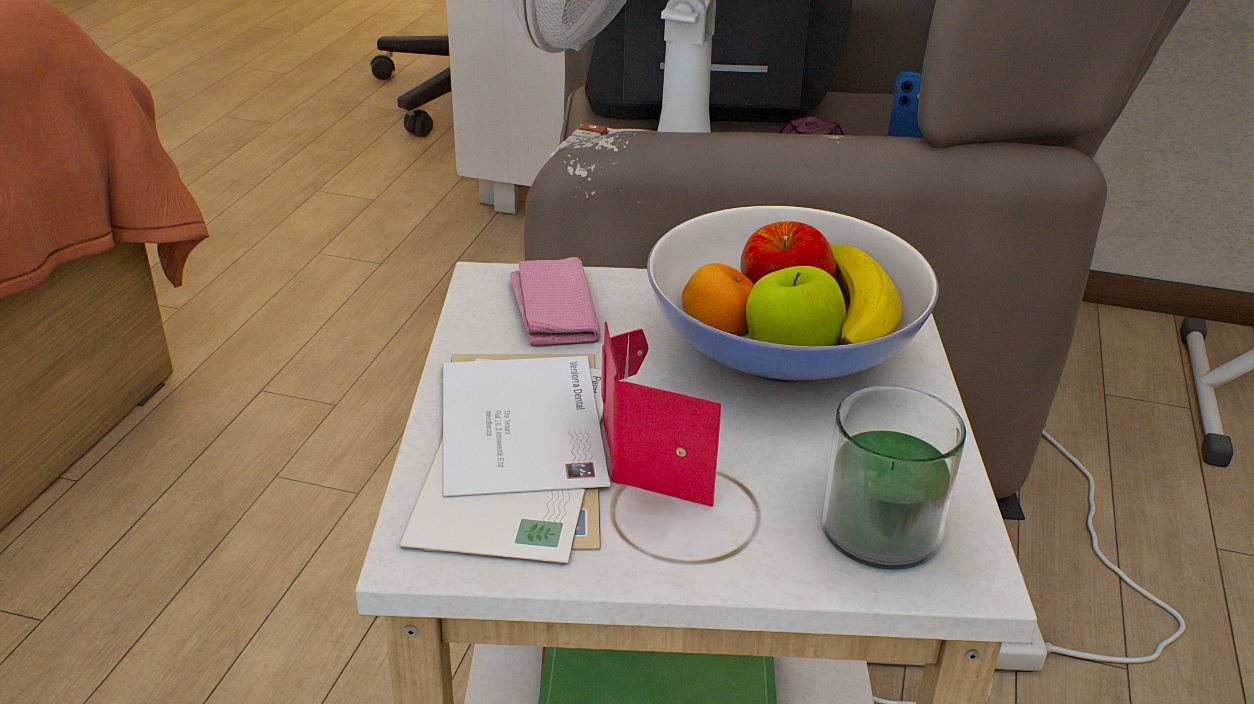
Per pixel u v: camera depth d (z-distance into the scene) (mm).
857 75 1817
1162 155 1994
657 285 918
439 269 2194
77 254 1583
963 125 1235
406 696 820
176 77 2937
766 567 777
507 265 1096
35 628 1453
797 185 1249
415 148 2633
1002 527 815
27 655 1418
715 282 929
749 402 928
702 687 1113
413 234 2303
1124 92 1260
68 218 1558
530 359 959
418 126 2657
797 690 1144
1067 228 1268
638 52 1590
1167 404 1895
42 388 1614
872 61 1805
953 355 1356
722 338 864
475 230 2323
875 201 1255
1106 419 1858
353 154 2598
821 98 1665
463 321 1015
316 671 1406
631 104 1679
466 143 2278
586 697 1100
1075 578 1566
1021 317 1327
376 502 1655
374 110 2803
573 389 926
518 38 2137
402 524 802
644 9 1564
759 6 1557
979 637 755
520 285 1046
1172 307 2113
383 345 1981
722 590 758
